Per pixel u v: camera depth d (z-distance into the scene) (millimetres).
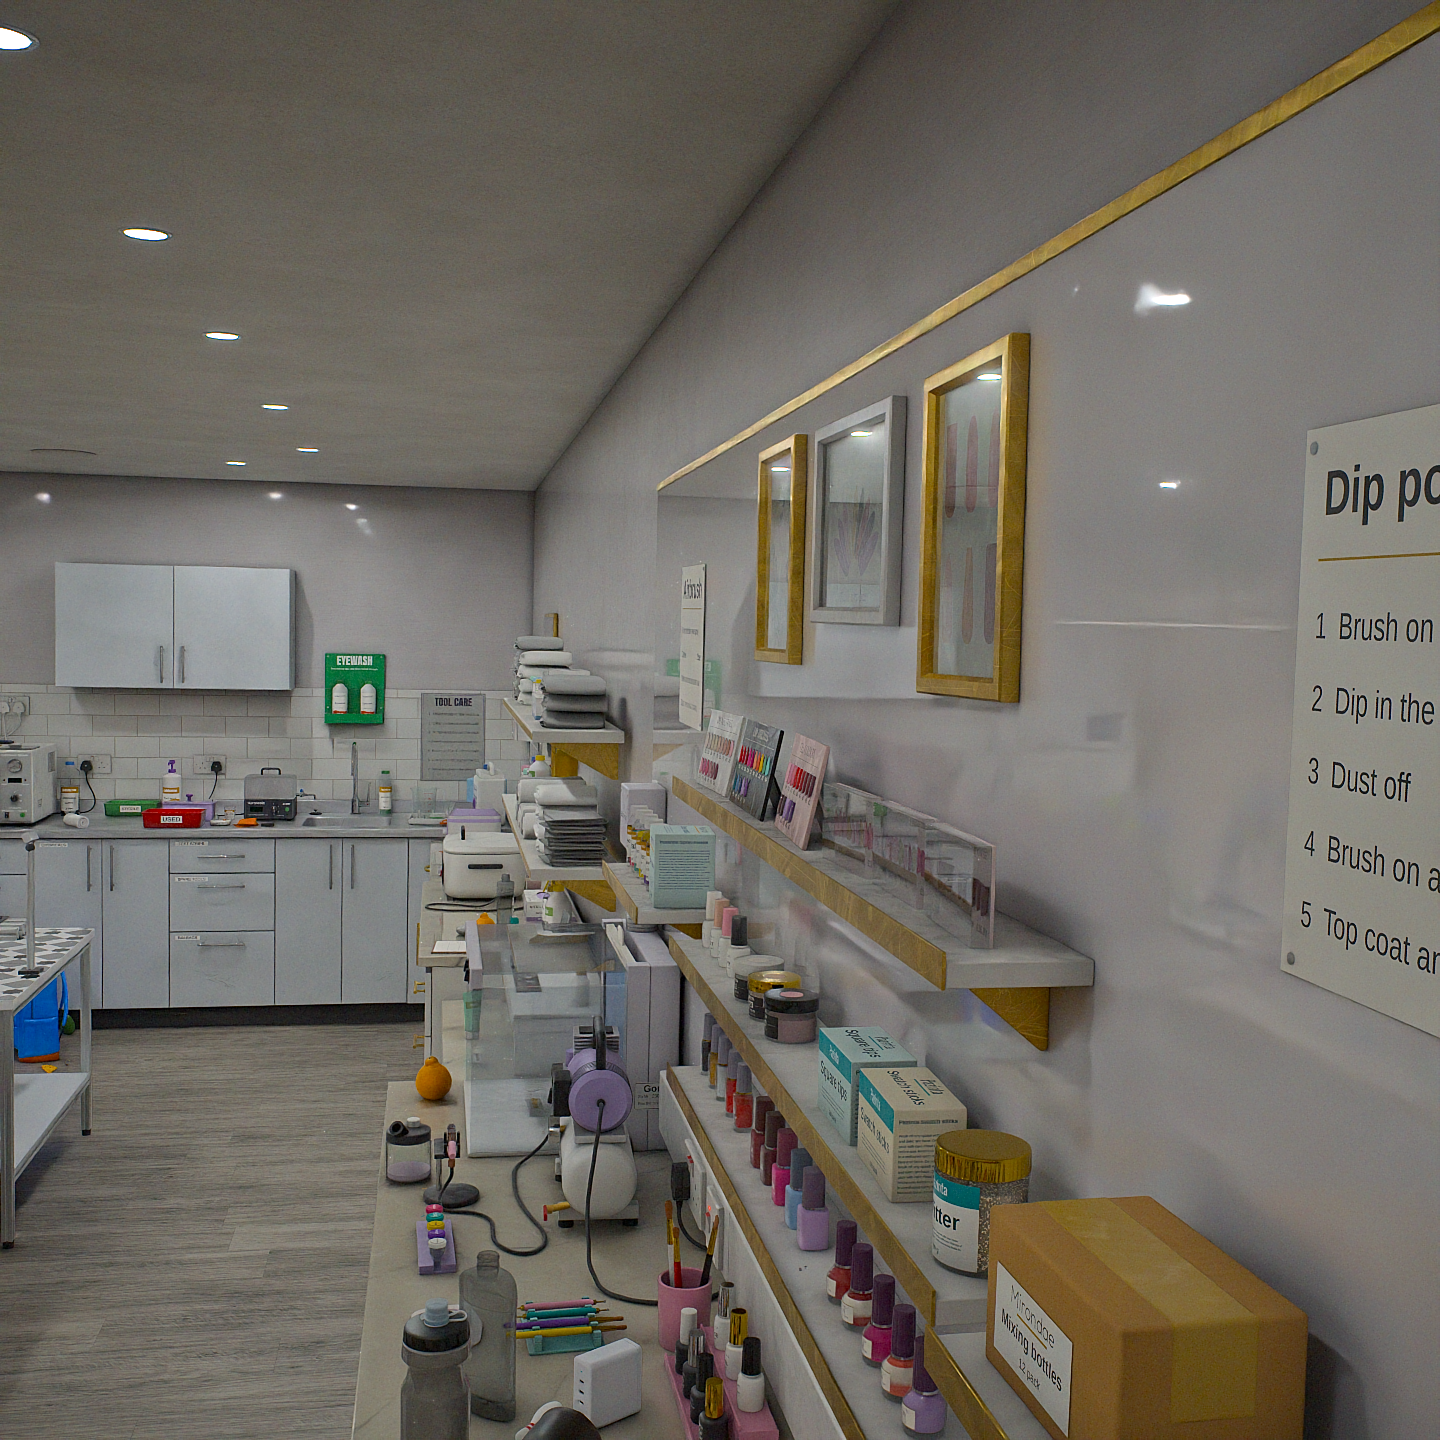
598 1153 2361
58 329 3529
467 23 1672
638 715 3587
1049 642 1128
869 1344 1331
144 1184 4987
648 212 2421
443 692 7532
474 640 7549
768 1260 1543
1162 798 950
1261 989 834
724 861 2384
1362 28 789
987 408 1241
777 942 2011
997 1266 865
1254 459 847
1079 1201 885
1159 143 1011
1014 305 1203
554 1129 2518
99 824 6871
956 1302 1043
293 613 7295
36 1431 3468
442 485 7360
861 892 1293
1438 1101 687
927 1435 1222
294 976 6916
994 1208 874
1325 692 772
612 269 2814
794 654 1890
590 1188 2279
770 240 2202
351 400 4570
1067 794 1093
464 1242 2330
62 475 7166
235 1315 4066
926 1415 1211
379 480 7169
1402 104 720
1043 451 1143
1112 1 1084
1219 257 887
